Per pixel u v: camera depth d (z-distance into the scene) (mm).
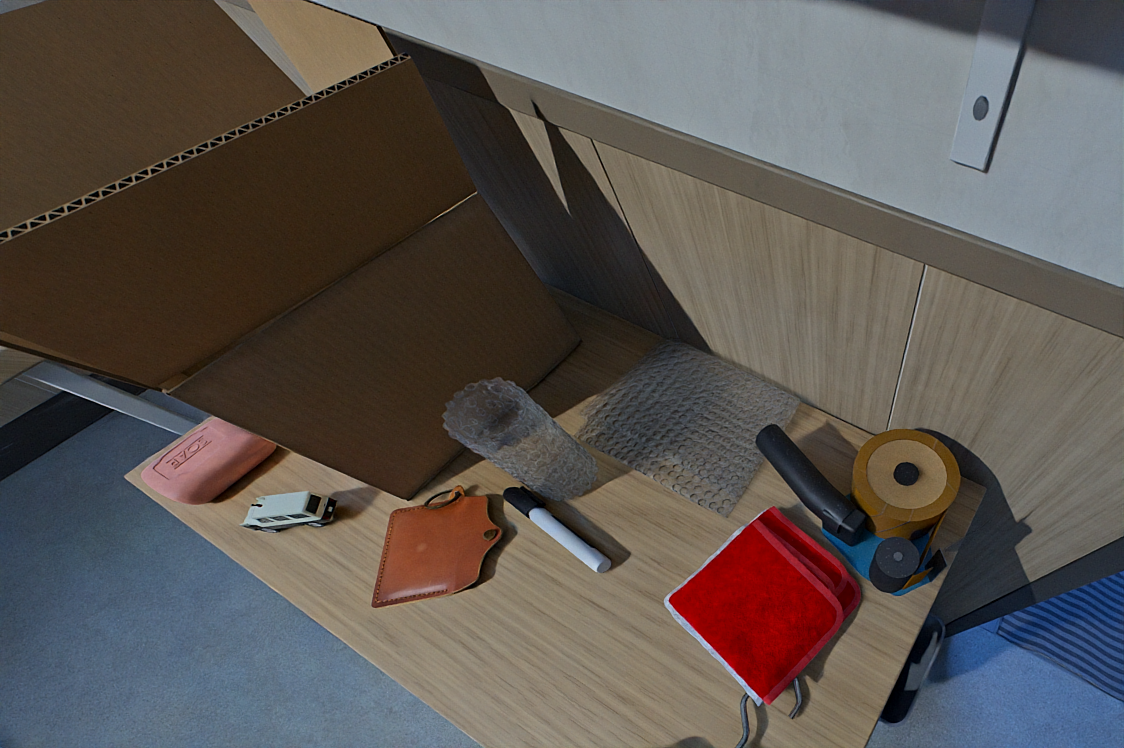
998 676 1030
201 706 962
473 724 299
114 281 193
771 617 310
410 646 320
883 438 341
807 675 318
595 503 372
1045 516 386
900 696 836
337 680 991
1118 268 195
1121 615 1104
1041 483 349
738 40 195
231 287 228
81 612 1039
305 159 221
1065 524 381
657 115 246
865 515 327
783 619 309
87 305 191
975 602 680
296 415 281
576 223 368
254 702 968
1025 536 432
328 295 268
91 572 1079
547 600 336
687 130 245
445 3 254
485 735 297
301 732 946
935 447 339
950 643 1059
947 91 173
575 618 331
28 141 244
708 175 257
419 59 295
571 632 327
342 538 353
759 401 421
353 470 321
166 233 197
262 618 1044
